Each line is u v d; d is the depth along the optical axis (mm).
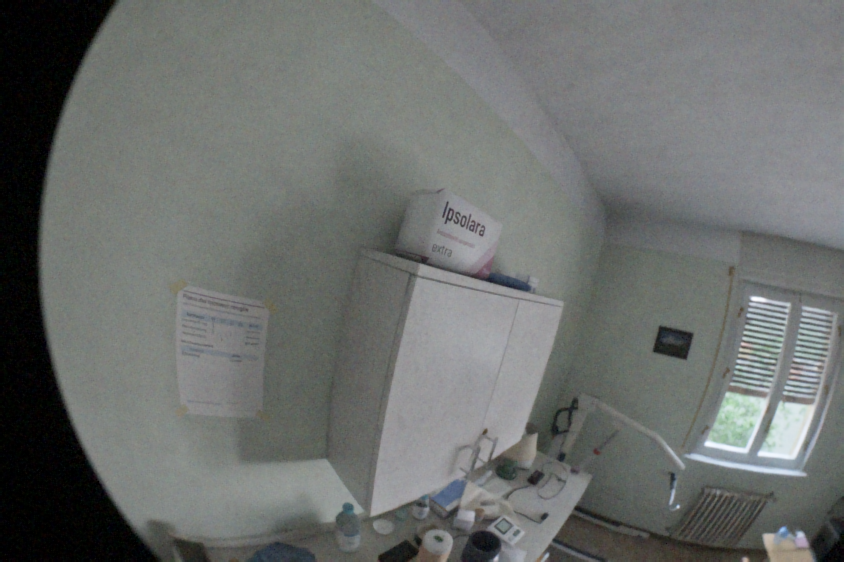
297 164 442
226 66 258
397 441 449
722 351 1462
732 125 747
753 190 1050
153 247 218
